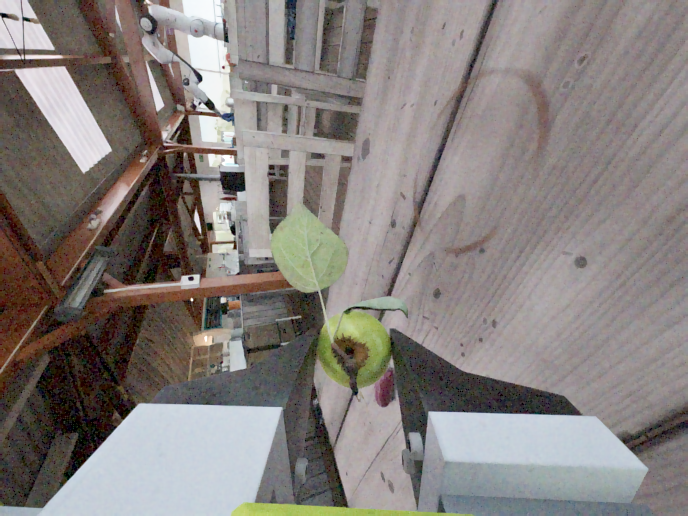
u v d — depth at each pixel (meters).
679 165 0.100
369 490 0.407
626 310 0.117
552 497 0.052
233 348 4.359
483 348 0.190
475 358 0.198
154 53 1.971
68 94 2.927
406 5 0.239
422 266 0.247
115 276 3.747
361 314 0.119
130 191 3.220
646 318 0.112
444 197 0.215
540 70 0.142
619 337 0.120
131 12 3.728
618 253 0.119
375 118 0.305
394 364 0.110
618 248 0.118
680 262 0.102
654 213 0.107
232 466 0.051
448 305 0.220
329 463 3.290
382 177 0.300
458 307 0.210
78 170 2.763
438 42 0.207
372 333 0.111
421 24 0.223
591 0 0.121
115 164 3.563
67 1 3.342
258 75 0.626
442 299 0.226
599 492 0.051
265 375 0.079
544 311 0.150
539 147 0.144
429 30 0.215
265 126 2.081
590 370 0.132
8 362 1.412
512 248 0.164
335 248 0.126
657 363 0.110
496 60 0.165
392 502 0.339
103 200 2.920
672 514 0.109
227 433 0.057
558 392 0.146
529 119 0.149
